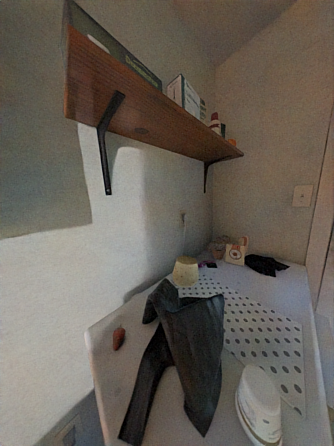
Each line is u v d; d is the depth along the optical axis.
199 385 0.225
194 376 0.231
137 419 0.210
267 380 0.205
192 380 0.228
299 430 0.198
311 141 0.587
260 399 0.187
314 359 0.281
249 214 0.830
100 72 0.221
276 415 0.177
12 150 0.284
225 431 0.200
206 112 0.608
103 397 0.240
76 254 0.392
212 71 0.816
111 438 0.199
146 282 0.606
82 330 0.427
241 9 0.575
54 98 0.323
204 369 0.239
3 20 0.259
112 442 0.195
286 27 0.589
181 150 0.619
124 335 0.330
